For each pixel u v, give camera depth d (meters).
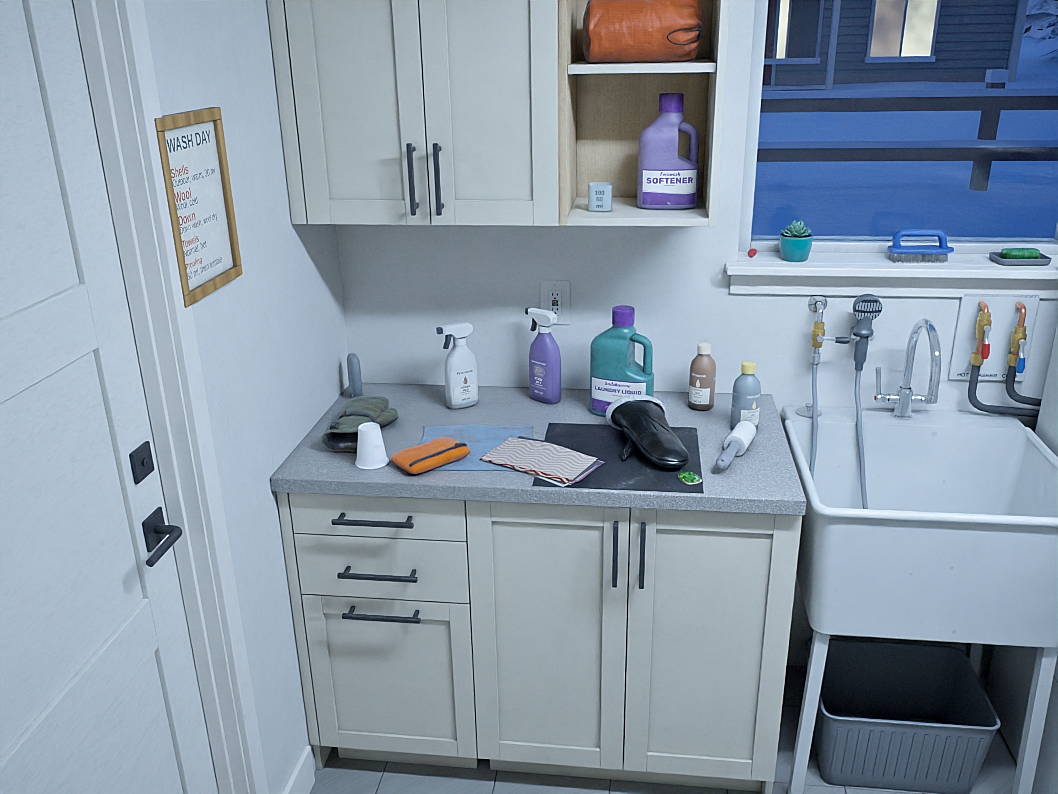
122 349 1.620
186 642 1.884
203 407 1.755
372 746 2.405
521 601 2.188
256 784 2.058
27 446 1.392
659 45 2.026
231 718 1.977
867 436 2.423
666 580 2.117
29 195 1.379
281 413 2.176
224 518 1.858
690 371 2.418
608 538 2.086
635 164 2.339
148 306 1.637
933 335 2.192
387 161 2.121
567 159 2.096
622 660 2.205
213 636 1.900
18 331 1.350
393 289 2.564
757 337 2.484
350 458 2.201
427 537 2.146
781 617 2.106
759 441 2.250
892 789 2.387
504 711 2.317
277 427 2.155
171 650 1.824
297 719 2.342
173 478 1.756
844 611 2.097
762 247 2.517
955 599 2.047
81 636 1.543
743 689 2.202
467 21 1.987
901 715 2.620
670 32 2.000
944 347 2.431
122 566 1.659
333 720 2.388
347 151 2.124
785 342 2.480
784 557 2.048
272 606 2.158
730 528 2.038
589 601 2.164
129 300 1.629
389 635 2.274
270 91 2.057
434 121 2.066
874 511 1.976
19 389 1.356
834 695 2.629
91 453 1.555
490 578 2.166
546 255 2.474
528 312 2.459
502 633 2.229
